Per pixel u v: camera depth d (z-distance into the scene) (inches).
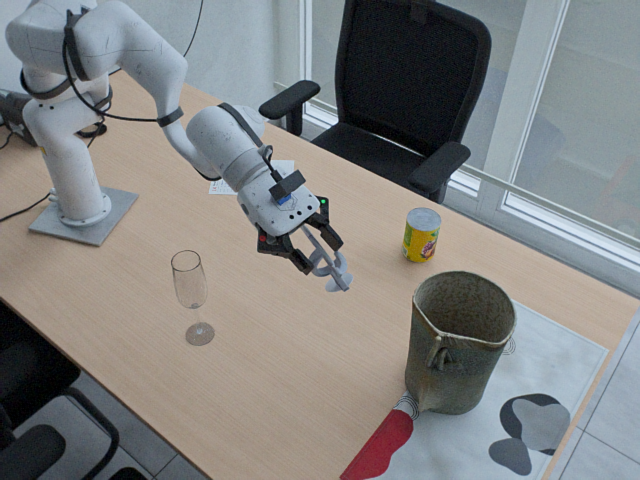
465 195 101.46
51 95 46.44
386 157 82.88
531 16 77.88
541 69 81.17
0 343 60.86
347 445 41.98
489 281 41.27
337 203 60.05
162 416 43.33
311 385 45.32
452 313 44.50
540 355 47.47
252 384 45.30
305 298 51.31
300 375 45.92
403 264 54.29
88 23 37.08
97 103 51.19
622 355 83.03
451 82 75.83
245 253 54.97
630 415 76.51
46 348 60.71
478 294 42.43
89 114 51.22
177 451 42.01
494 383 45.60
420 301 41.91
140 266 53.63
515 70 83.33
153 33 39.37
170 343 47.82
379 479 40.24
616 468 71.54
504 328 40.75
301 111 83.22
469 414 43.74
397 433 42.60
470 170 91.31
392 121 84.52
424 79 78.19
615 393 78.73
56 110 49.29
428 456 41.43
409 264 54.31
